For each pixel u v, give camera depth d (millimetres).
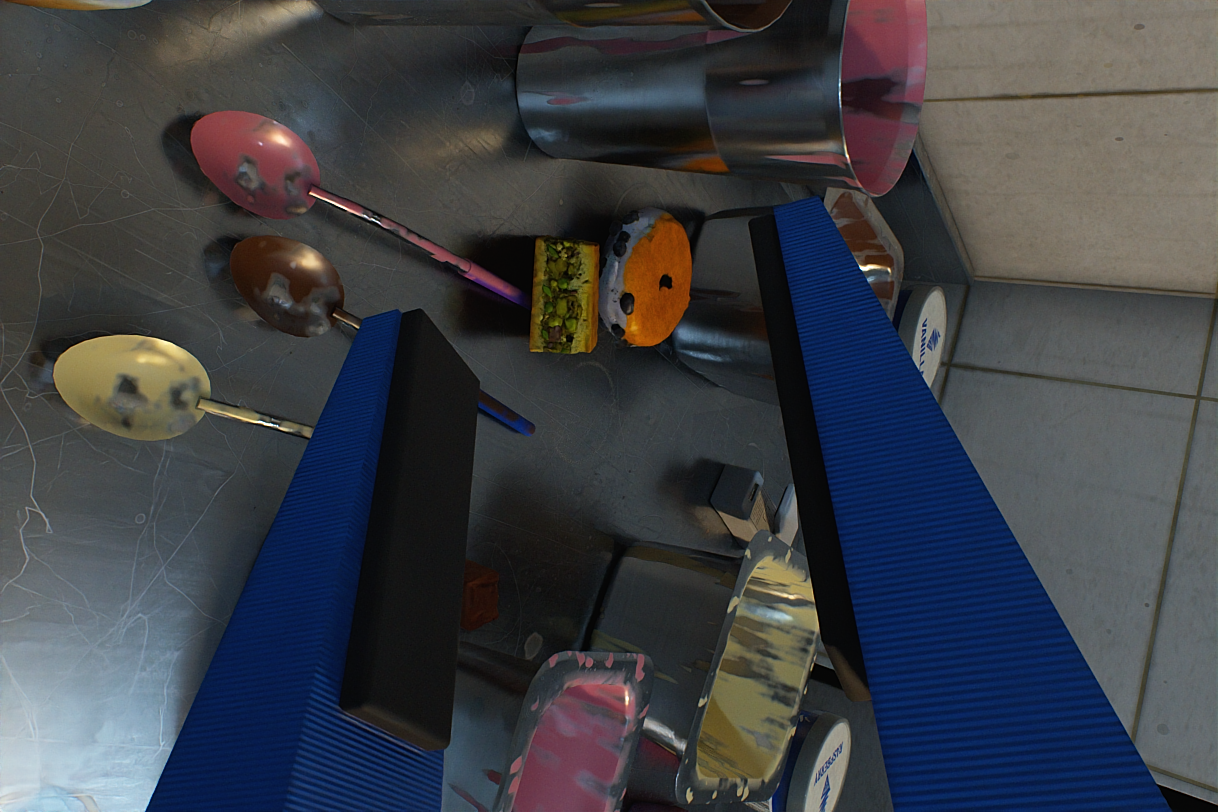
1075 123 565
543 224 464
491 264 436
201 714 51
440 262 408
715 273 567
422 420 66
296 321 343
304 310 347
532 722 352
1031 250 753
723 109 358
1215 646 664
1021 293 821
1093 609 712
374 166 369
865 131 408
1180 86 503
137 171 291
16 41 257
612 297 487
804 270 57
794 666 618
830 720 668
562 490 515
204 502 329
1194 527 694
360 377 67
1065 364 781
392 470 61
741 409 695
